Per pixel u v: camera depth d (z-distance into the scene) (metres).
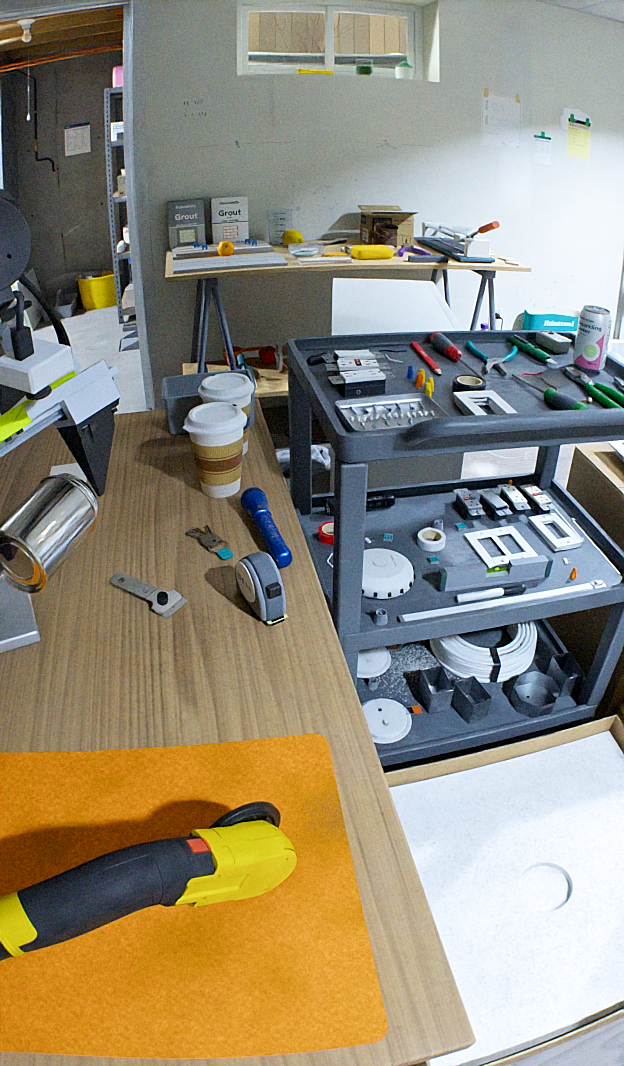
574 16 2.150
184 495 0.958
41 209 4.531
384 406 0.961
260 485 0.980
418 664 1.491
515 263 2.284
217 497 0.951
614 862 1.017
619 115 2.486
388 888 0.463
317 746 0.582
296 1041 0.347
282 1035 0.352
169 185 2.407
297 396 1.222
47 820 0.500
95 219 4.703
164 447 1.090
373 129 2.424
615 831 1.076
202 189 2.448
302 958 0.409
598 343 1.097
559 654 1.416
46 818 0.502
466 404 0.946
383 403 0.976
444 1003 0.373
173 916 0.435
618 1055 0.790
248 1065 0.331
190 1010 0.366
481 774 1.221
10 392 0.375
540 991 0.817
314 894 0.456
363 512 0.915
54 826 0.496
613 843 1.054
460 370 1.119
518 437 0.895
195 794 0.535
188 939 0.419
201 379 1.179
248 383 1.001
